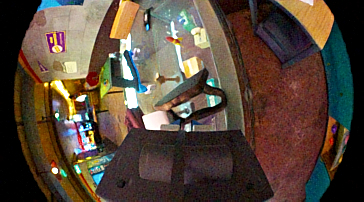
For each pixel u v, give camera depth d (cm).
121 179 5.3
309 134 51.1
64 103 379.6
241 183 5.1
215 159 6.2
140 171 5.8
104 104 460.5
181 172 5.3
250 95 68.3
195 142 9.7
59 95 280.7
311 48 17.7
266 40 67.8
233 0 69.7
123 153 7.7
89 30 63.7
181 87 22.2
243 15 84.4
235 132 10.7
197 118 24.3
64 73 102.7
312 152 42.8
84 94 499.9
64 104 376.7
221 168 5.8
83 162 223.5
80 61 104.0
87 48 88.0
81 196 113.8
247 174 5.7
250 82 95.1
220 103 22.1
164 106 21.3
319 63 37.7
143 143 9.2
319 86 42.0
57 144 142.4
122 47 47.5
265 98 87.0
